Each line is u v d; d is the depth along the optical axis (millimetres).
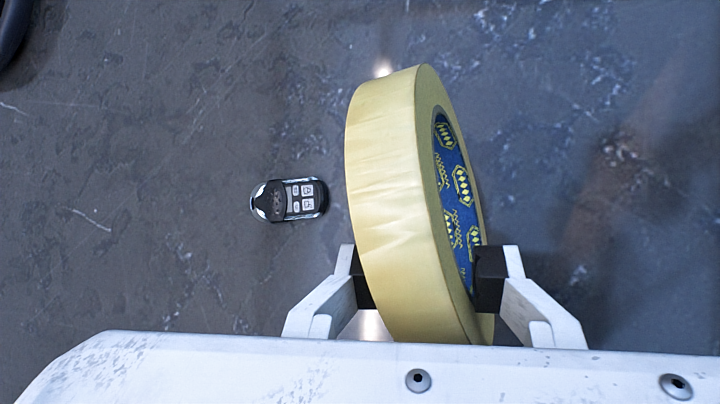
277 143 370
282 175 366
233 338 114
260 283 367
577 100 302
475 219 209
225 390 102
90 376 108
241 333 369
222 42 392
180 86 403
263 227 369
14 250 454
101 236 421
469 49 326
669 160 283
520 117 312
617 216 290
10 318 450
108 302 414
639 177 288
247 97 381
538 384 96
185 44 405
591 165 297
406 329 136
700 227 276
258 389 101
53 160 446
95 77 435
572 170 300
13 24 444
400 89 140
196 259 387
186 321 386
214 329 377
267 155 372
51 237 440
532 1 314
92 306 419
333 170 353
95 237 423
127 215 413
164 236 399
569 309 295
